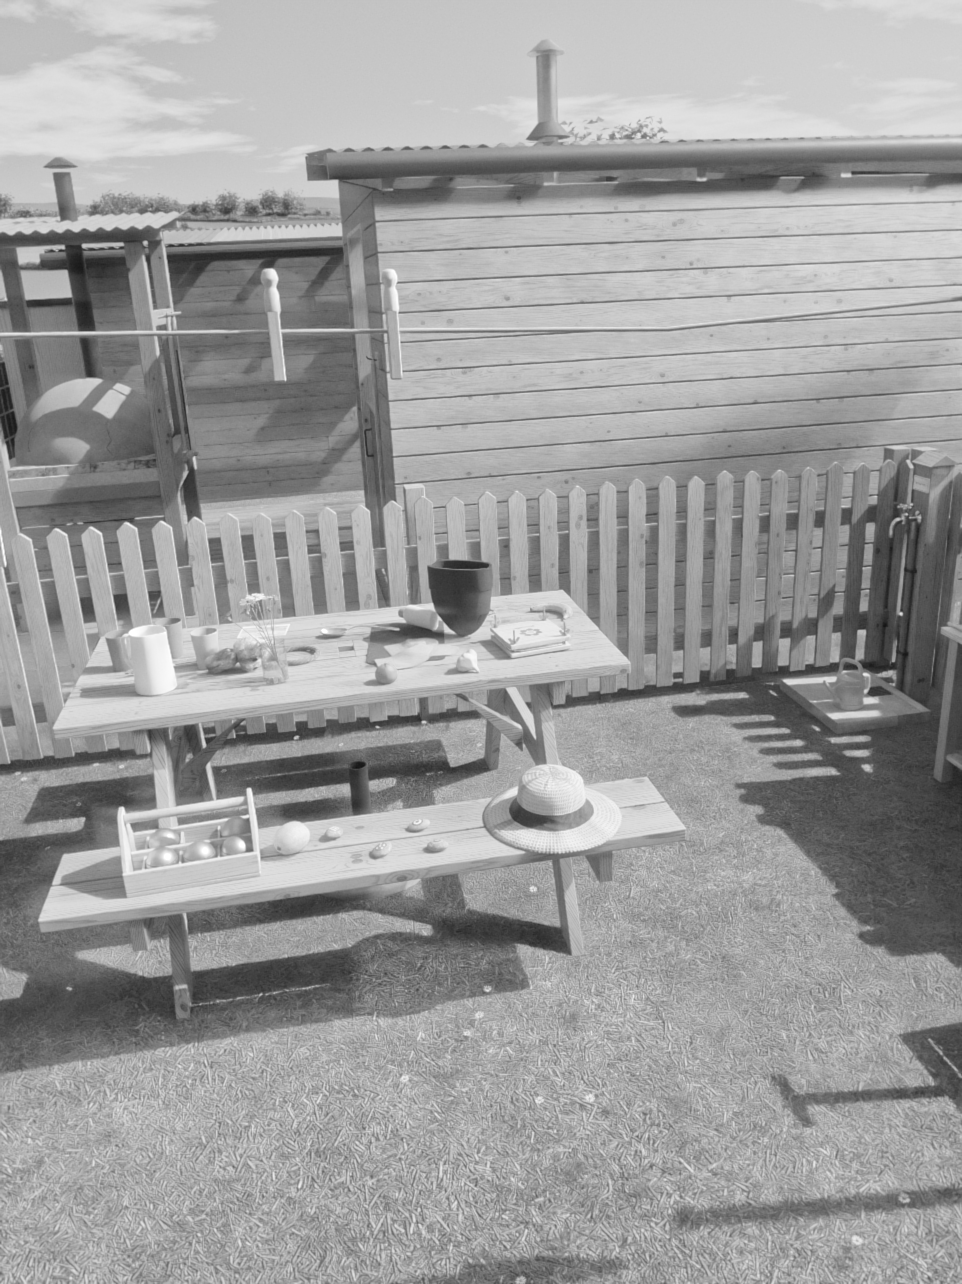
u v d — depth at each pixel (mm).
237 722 2927
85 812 3547
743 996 2487
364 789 3053
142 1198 2002
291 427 8743
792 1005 2447
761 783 3520
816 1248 1830
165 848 2286
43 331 8667
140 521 5515
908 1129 2074
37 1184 2044
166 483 5437
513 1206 1948
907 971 2543
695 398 4674
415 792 3578
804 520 4136
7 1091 2293
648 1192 1963
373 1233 1905
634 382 4595
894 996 2458
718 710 4124
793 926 2743
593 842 2370
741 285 4543
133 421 5485
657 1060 2297
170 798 2588
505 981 2585
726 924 2767
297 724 4192
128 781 3755
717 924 2769
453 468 4565
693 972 2583
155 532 3659
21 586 3630
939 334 4799
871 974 2540
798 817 3289
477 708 3048
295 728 4022
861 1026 2367
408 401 4433
